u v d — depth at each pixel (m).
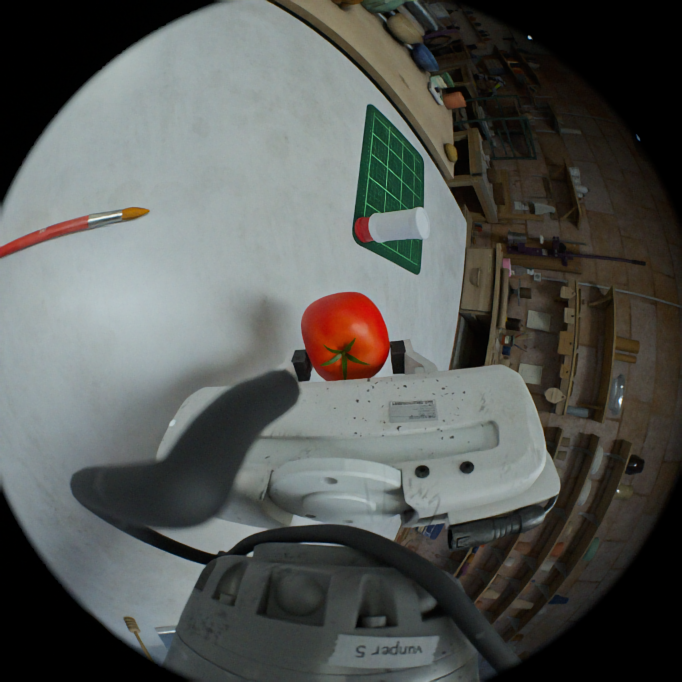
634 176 0.821
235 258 0.230
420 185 0.477
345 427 0.116
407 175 0.433
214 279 0.219
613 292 1.079
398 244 0.433
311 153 0.268
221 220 0.211
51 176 0.071
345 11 0.225
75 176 0.092
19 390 0.082
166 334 0.192
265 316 0.267
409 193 0.445
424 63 0.455
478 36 1.472
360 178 0.336
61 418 0.117
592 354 1.352
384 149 0.370
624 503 0.800
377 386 0.133
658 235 0.762
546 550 1.094
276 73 0.192
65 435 0.119
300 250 0.287
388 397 0.126
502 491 0.077
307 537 0.067
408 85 0.456
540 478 0.082
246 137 0.202
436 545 1.848
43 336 0.103
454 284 0.688
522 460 0.081
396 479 0.088
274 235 0.258
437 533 1.774
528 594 1.061
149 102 0.111
